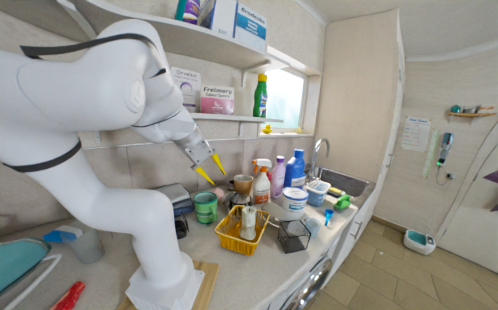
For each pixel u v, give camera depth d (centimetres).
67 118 9.7
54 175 13.0
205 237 49.7
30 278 25.2
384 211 183.8
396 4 71.7
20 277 20.6
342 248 84.5
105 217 18.2
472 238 109.1
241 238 50.5
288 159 129.4
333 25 114.3
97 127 11.8
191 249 43.8
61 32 30.4
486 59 94.7
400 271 108.3
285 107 134.0
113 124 12.2
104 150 49.3
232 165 92.7
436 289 87.7
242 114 88.9
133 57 12.3
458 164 114.3
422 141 143.2
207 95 54.9
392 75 90.9
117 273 29.7
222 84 75.8
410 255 125.2
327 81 130.8
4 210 32.9
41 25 29.1
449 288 88.7
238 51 56.3
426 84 128.1
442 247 125.9
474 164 104.1
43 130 10.3
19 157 10.6
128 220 19.0
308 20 103.5
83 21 25.4
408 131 154.2
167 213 22.6
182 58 59.9
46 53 8.6
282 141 117.9
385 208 182.7
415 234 147.4
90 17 25.5
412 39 100.9
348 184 125.6
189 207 60.3
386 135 101.9
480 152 100.8
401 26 89.7
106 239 39.6
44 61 8.7
